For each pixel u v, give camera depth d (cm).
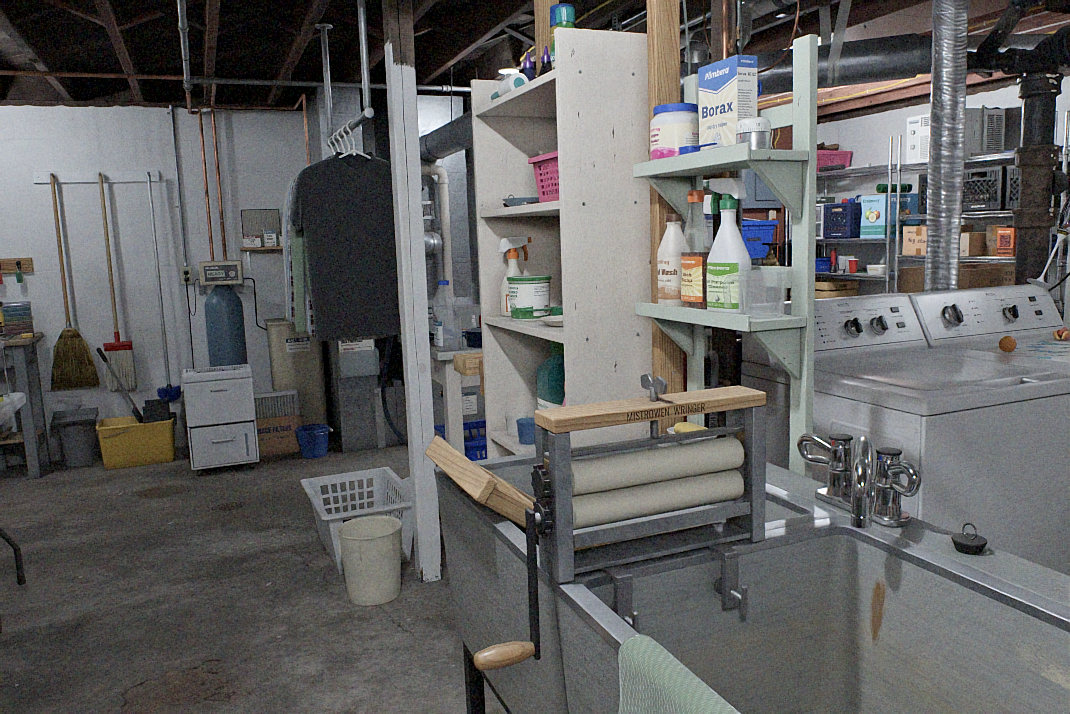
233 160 539.0
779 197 146.0
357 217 310.1
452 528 159.2
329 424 565.5
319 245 305.1
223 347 514.0
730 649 120.5
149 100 525.7
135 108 512.8
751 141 144.1
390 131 296.0
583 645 103.5
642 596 114.0
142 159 518.0
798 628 125.3
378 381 546.3
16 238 496.3
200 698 239.2
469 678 168.9
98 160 508.4
